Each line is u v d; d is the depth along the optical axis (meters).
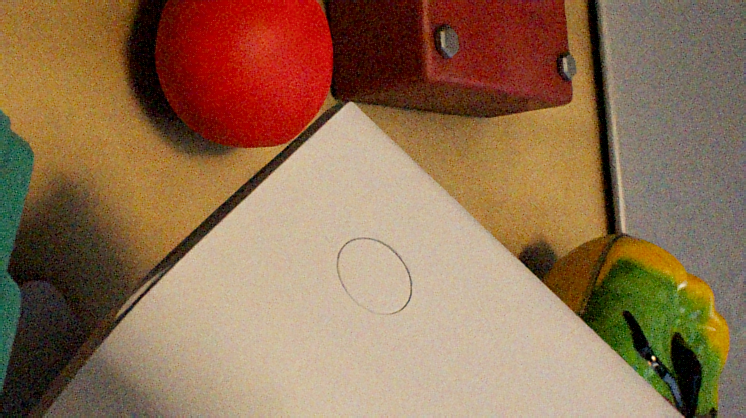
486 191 0.539
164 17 0.367
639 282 0.500
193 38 0.356
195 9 0.358
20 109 0.346
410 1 0.436
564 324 0.259
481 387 0.237
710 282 0.689
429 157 0.506
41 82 0.353
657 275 0.510
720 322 0.537
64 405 0.233
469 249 0.256
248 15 0.357
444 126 0.518
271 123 0.368
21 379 0.330
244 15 0.357
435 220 0.255
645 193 0.635
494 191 0.544
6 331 0.087
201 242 0.222
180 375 0.216
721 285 0.702
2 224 0.094
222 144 0.379
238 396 0.215
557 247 0.585
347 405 0.219
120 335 0.216
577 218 0.604
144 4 0.388
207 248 0.222
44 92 0.353
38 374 0.335
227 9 0.357
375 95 0.452
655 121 0.652
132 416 0.224
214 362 0.215
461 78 0.448
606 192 0.632
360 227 0.244
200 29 0.356
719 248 0.705
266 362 0.217
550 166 0.588
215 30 0.355
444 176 0.514
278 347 0.219
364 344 0.228
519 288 0.257
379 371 0.227
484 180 0.539
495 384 0.240
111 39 0.376
